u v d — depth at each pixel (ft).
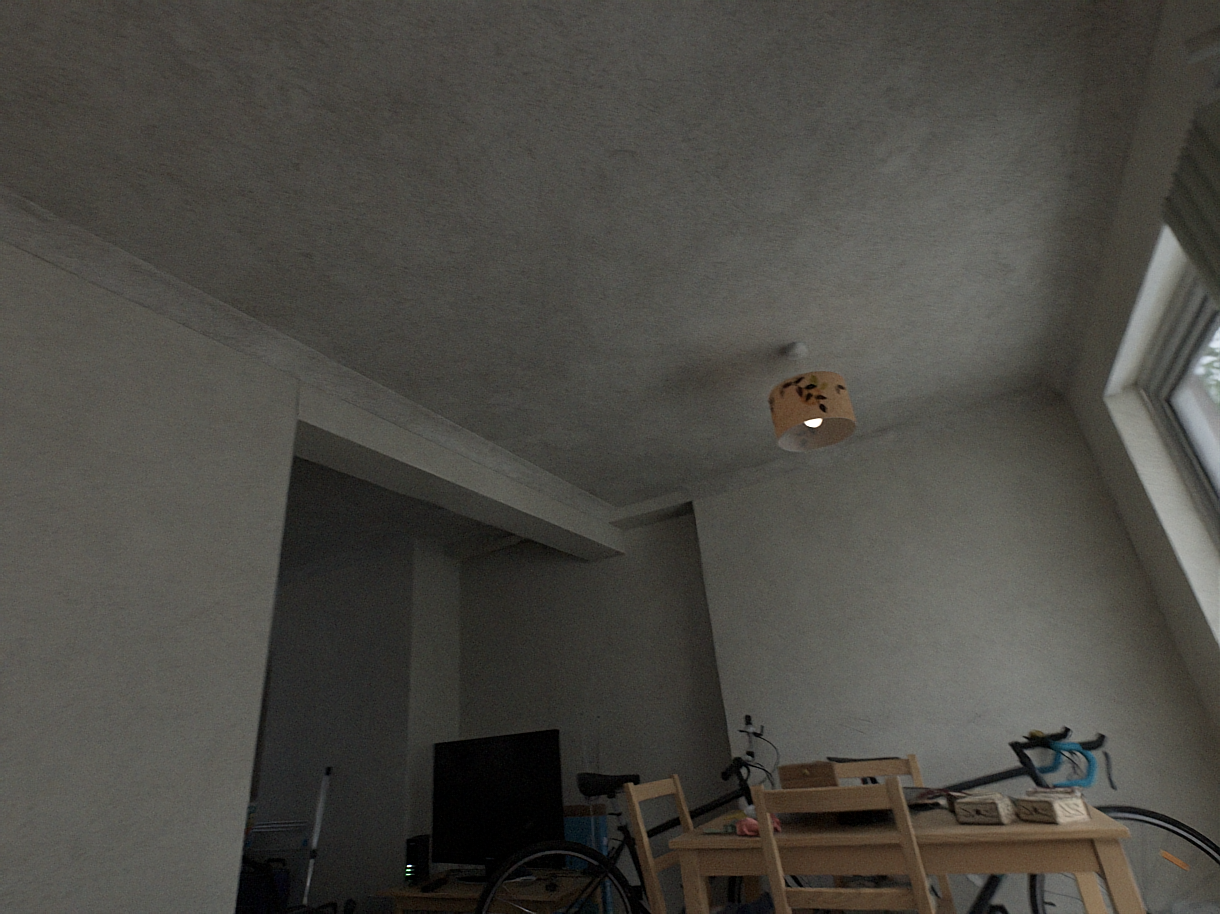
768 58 4.532
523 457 10.347
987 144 5.395
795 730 10.011
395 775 12.731
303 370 7.283
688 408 9.290
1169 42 4.221
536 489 10.985
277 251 5.802
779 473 11.456
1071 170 5.742
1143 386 7.580
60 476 4.983
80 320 5.420
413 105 4.624
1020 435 9.741
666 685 12.071
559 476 11.205
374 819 12.646
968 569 9.523
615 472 11.260
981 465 9.880
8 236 5.102
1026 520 9.349
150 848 4.826
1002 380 9.344
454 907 9.836
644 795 7.759
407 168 5.111
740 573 11.264
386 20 4.079
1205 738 7.706
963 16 4.379
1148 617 8.322
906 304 7.401
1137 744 7.990
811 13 4.271
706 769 11.219
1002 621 9.105
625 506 12.916
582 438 9.894
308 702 14.652
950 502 9.934
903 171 5.583
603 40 4.315
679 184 5.499
